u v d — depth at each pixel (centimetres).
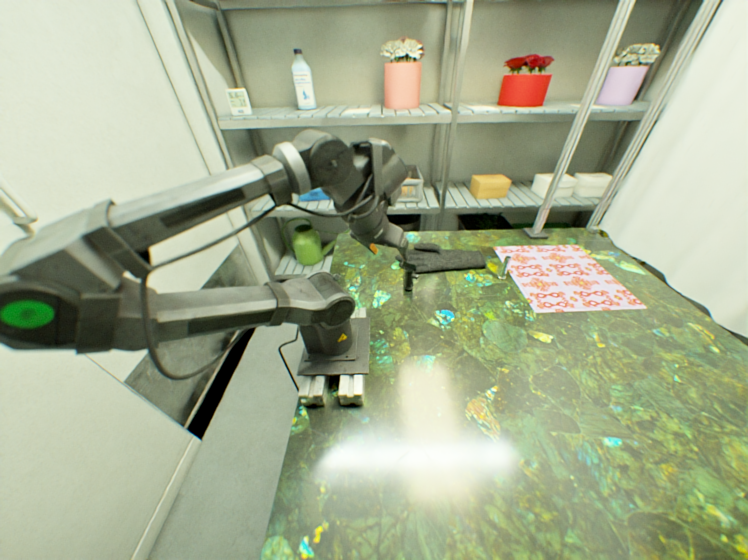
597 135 148.1
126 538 72.1
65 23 66.4
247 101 110.2
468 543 30.4
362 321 52.6
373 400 44.4
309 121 110.5
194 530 82.5
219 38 118.5
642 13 115.4
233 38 121.9
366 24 118.9
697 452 36.9
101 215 19.6
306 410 43.2
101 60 75.5
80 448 61.9
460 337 54.4
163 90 97.6
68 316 19.1
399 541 30.7
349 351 46.6
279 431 105.8
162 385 95.4
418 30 120.1
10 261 17.9
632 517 31.7
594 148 152.6
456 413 42.3
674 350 50.5
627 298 62.2
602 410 42.0
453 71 130.1
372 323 58.0
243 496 89.3
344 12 116.3
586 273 70.2
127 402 73.9
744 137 52.1
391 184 33.8
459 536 30.9
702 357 49.1
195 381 112.3
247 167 25.5
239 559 77.2
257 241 149.1
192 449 97.5
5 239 55.5
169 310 25.7
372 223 36.0
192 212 22.5
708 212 59.1
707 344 51.3
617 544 29.9
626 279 67.9
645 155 73.5
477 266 72.2
